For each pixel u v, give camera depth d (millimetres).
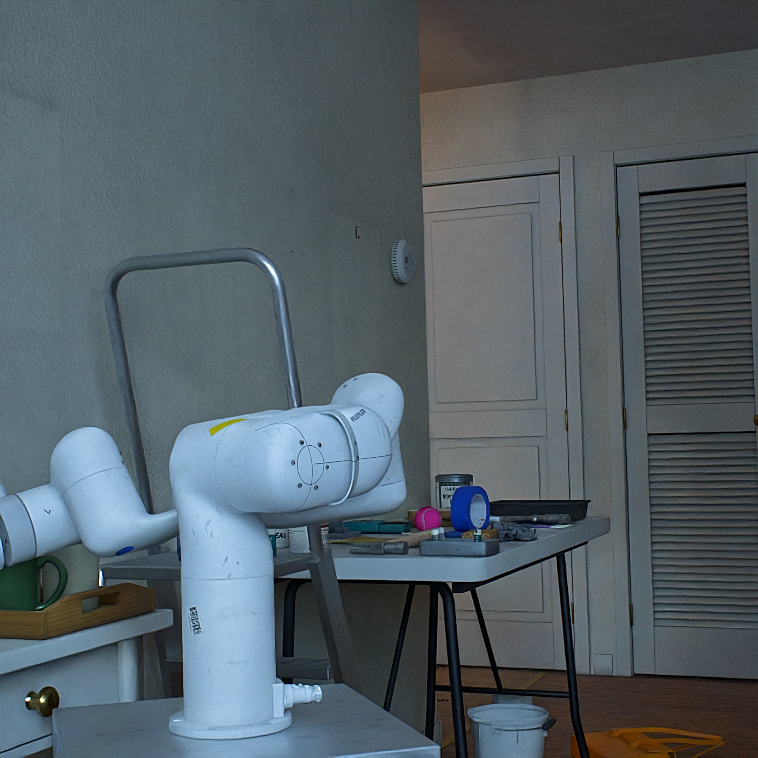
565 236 5188
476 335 5341
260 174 3015
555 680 5004
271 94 3086
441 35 4668
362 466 1311
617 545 5070
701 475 4986
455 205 5390
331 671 2213
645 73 5097
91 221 2370
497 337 5306
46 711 1460
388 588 3654
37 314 2210
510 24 4562
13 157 2166
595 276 5150
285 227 3128
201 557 1275
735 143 4942
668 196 5067
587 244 5167
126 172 2485
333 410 1298
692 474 5002
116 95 2464
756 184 4923
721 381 4971
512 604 5248
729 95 4970
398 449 1570
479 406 5332
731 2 4386
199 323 2723
